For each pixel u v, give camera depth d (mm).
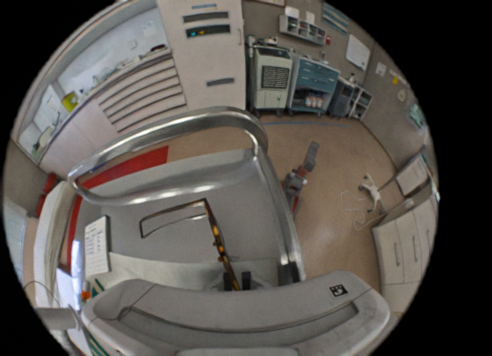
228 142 1282
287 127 1345
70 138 790
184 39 497
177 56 630
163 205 194
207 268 147
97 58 437
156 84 811
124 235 176
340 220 789
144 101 921
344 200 857
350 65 671
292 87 1066
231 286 109
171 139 1429
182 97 1011
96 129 925
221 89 1016
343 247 686
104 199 217
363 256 589
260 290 75
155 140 159
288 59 719
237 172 207
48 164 786
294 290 65
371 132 1290
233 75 888
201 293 76
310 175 1013
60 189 397
